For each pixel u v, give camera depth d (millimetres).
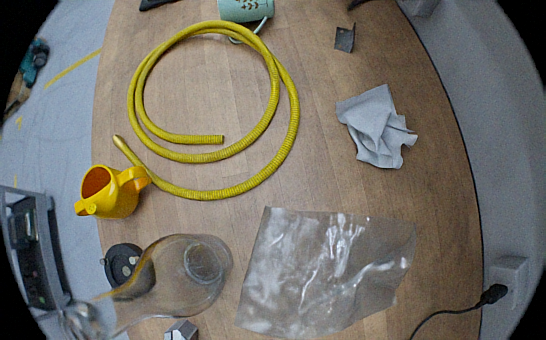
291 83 387
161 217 371
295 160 383
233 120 393
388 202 374
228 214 372
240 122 392
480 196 362
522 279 216
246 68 406
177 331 300
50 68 1446
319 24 421
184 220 371
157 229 369
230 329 346
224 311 351
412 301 349
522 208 247
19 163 1316
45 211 1115
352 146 386
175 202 375
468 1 233
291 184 378
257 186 378
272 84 383
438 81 406
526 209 237
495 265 278
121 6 445
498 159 298
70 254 1220
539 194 205
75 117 1356
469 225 366
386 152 336
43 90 1411
